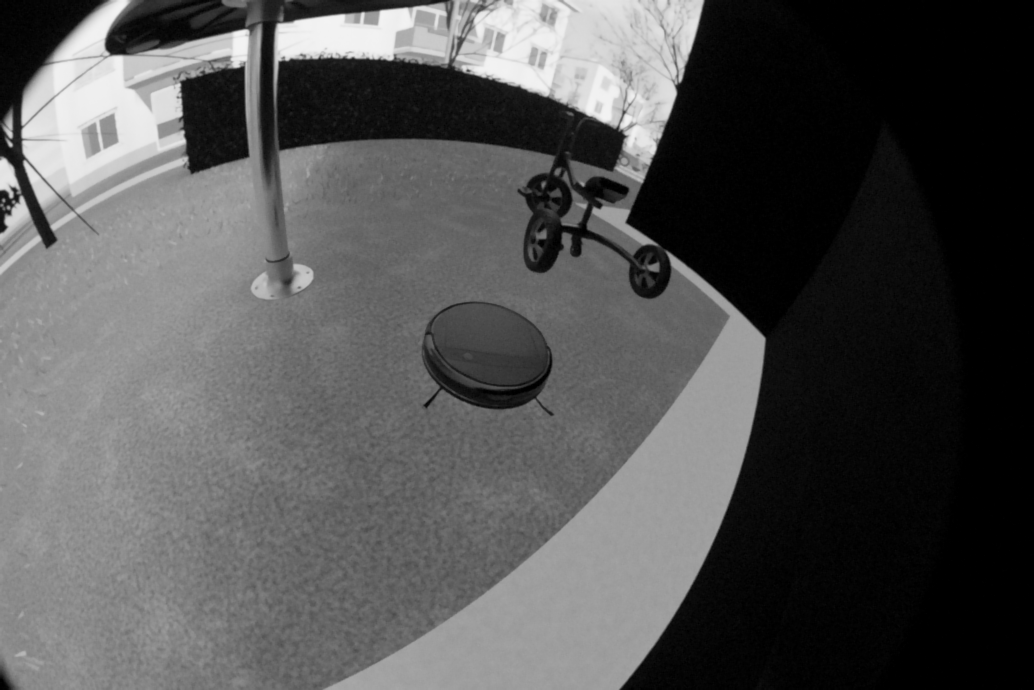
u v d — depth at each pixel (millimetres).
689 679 256
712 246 1651
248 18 234
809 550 230
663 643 398
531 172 2729
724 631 285
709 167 1343
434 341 733
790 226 1027
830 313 579
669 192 1730
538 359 752
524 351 761
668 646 377
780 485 445
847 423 286
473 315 817
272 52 345
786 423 595
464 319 801
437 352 717
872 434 190
